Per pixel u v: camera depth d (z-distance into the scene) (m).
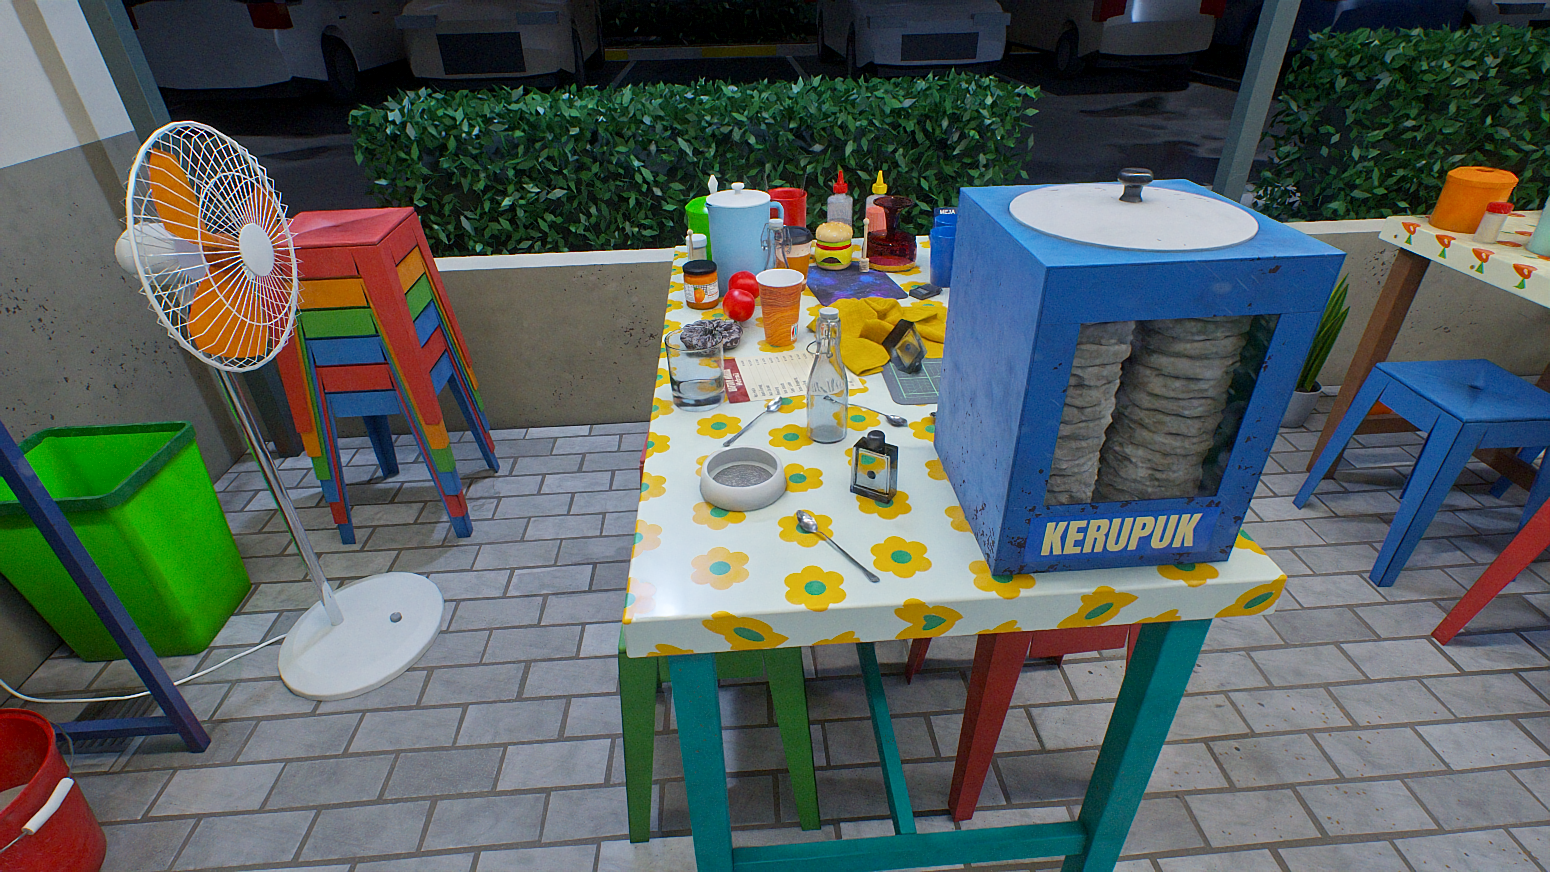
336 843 1.332
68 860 1.227
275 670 1.666
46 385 1.742
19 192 1.701
